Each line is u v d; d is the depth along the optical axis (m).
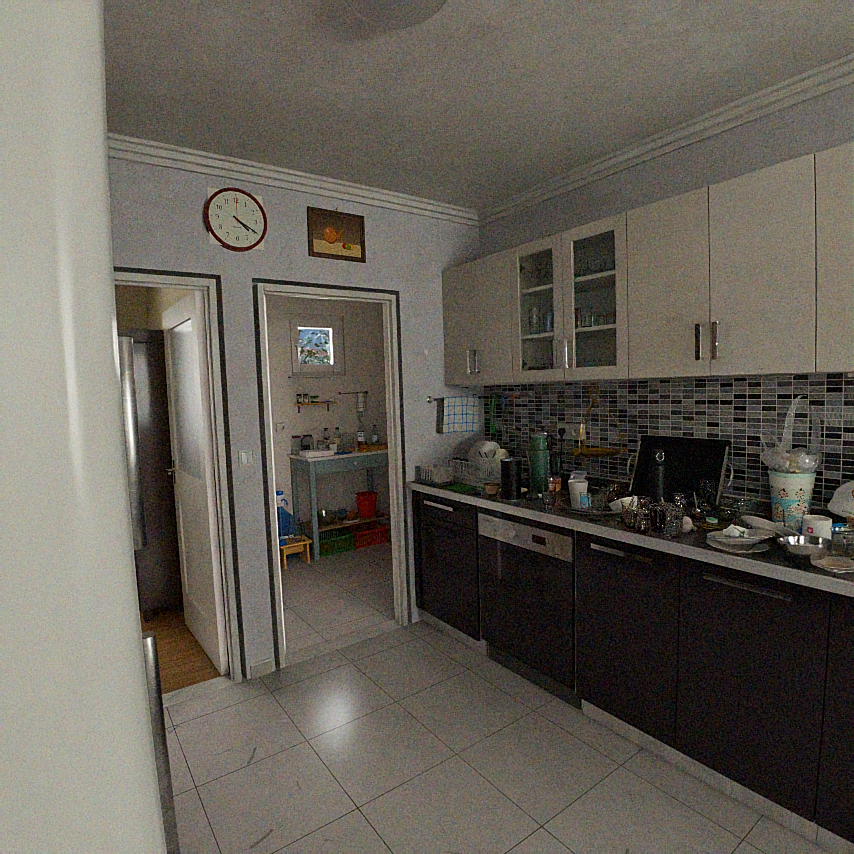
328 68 1.754
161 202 2.294
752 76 1.841
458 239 3.301
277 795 1.832
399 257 3.048
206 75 1.755
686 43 1.655
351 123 2.141
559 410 2.961
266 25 1.521
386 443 5.395
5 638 0.090
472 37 1.616
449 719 2.249
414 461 3.169
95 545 0.099
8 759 0.090
